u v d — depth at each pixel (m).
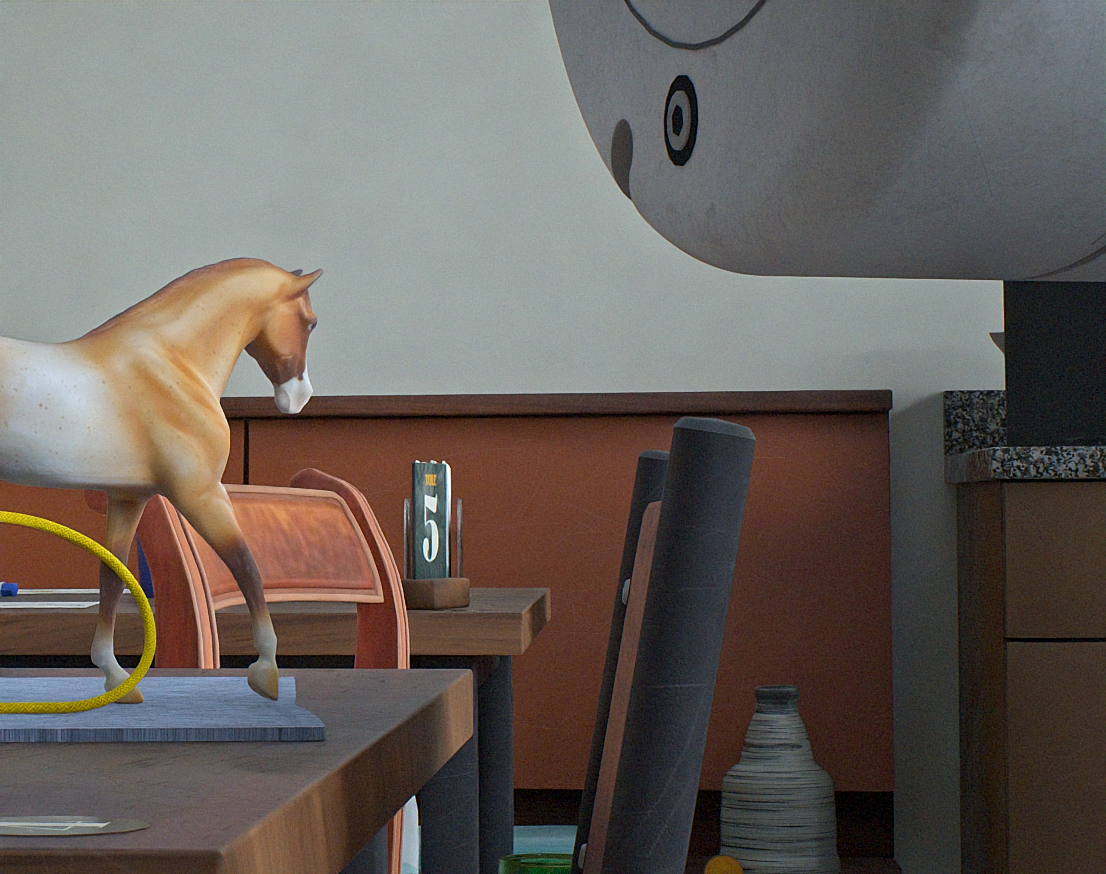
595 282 3.583
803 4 0.371
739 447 0.839
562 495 3.530
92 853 0.674
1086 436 3.190
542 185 3.594
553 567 3.519
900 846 3.520
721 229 0.398
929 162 0.363
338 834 0.890
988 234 0.380
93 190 3.669
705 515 0.837
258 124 3.643
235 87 3.648
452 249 3.607
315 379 3.626
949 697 3.516
